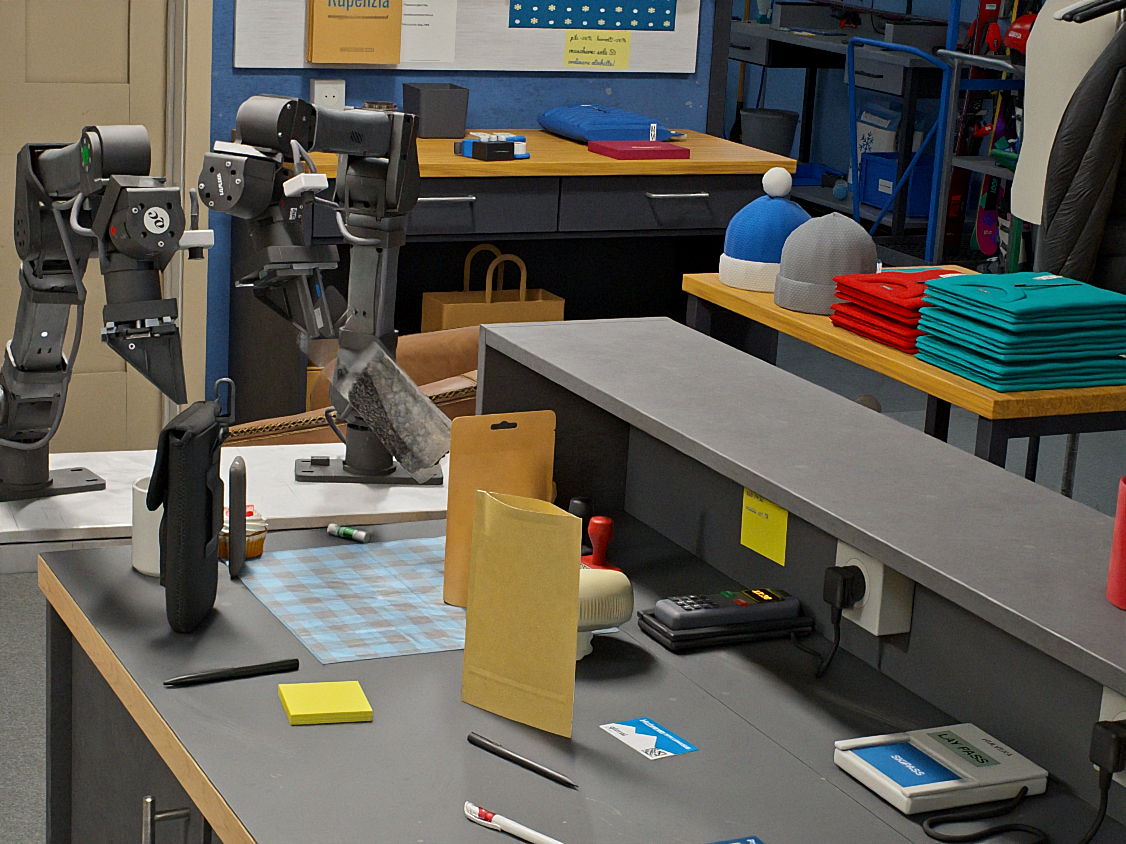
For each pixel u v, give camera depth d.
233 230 5.815
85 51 5.691
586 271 6.312
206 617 2.320
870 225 10.497
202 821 2.070
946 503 2.026
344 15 5.736
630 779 1.982
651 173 5.663
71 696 2.526
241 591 2.404
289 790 1.916
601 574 2.261
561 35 6.097
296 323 2.516
